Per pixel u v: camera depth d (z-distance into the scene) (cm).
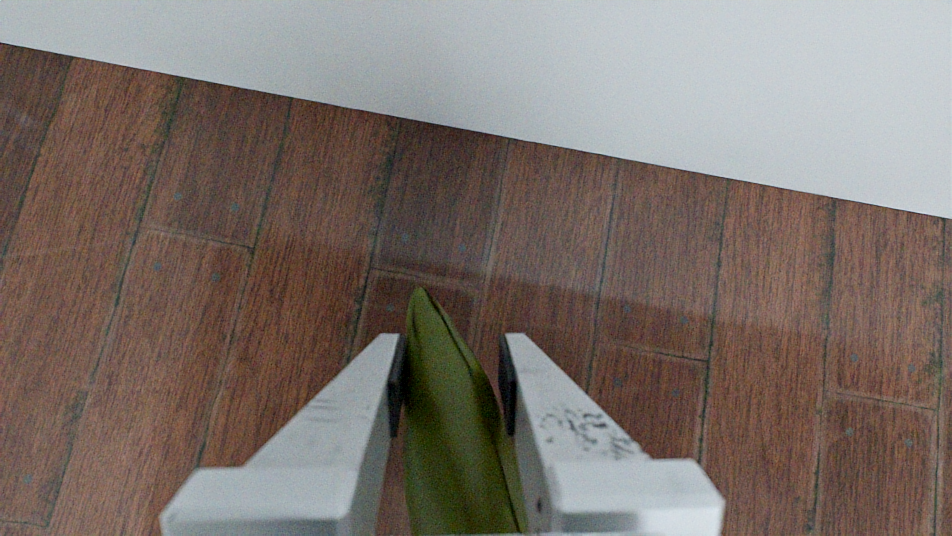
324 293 35.5
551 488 8.8
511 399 14.2
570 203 37.2
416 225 36.5
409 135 37.6
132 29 32.3
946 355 36.4
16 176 36.1
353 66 31.9
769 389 35.5
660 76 27.3
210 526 8.0
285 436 10.7
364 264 35.9
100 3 30.1
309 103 37.7
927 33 21.2
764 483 34.5
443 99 34.0
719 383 35.5
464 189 37.1
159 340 34.6
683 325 36.0
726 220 37.4
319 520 8.1
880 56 23.0
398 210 36.7
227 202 36.3
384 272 35.9
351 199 36.7
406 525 33.3
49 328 34.5
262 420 34.0
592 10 23.4
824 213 37.8
